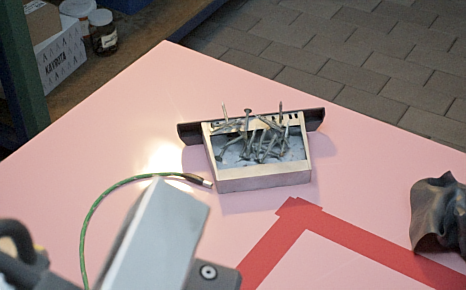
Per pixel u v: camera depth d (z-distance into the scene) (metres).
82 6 2.163
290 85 2.259
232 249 0.807
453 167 0.891
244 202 0.858
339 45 2.408
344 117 0.966
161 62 1.069
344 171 0.891
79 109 0.995
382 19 2.515
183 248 0.265
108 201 0.866
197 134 0.923
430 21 2.497
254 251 0.803
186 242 0.268
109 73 2.058
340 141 0.931
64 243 0.820
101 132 0.958
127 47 2.149
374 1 2.599
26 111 1.595
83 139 0.949
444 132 2.078
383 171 0.889
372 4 2.585
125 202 0.864
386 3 2.589
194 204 0.280
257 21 2.534
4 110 1.951
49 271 0.244
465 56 2.343
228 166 0.894
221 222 0.836
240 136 0.888
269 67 2.331
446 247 0.800
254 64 2.345
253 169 0.859
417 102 2.180
